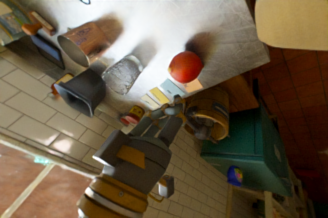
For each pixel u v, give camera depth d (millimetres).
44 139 521
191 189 1006
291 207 1572
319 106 1107
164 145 118
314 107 1132
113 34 313
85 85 443
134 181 100
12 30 352
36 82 541
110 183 95
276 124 1294
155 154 110
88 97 434
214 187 1209
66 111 588
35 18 347
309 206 2736
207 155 963
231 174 832
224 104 748
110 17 279
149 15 244
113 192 90
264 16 96
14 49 508
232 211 1326
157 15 238
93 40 295
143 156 108
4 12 333
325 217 2670
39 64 549
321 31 77
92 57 304
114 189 92
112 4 254
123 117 671
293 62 920
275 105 1273
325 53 814
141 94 492
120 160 108
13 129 472
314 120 1237
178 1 208
